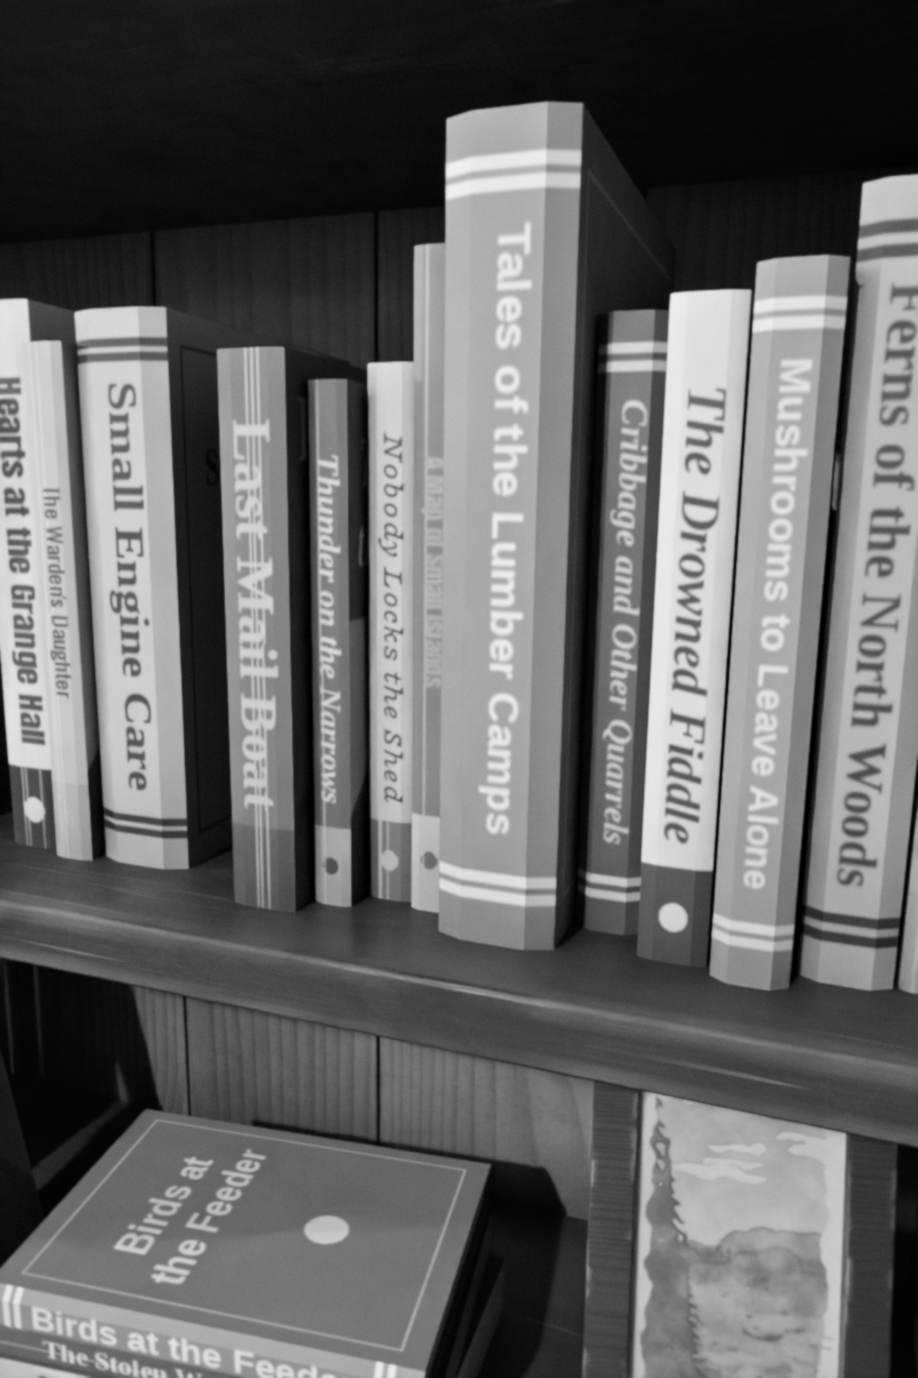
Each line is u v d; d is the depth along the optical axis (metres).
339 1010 0.297
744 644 0.268
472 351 0.276
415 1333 0.421
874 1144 0.434
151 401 0.333
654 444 0.287
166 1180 0.512
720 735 0.281
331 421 0.304
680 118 0.391
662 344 0.282
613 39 0.325
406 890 0.338
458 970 0.290
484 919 0.307
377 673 0.327
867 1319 0.432
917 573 0.259
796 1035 0.258
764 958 0.280
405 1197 0.502
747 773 0.272
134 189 0.493
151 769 0.359
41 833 0.384
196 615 0.358
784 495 0.257
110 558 0.349
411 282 0.528
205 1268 0.454
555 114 0.259
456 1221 0.486
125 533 0.345
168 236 0.571
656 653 0.283
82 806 0.369
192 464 0.348
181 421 0.341
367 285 0.536
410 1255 0.464
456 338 0.279
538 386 0.272
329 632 0.317
